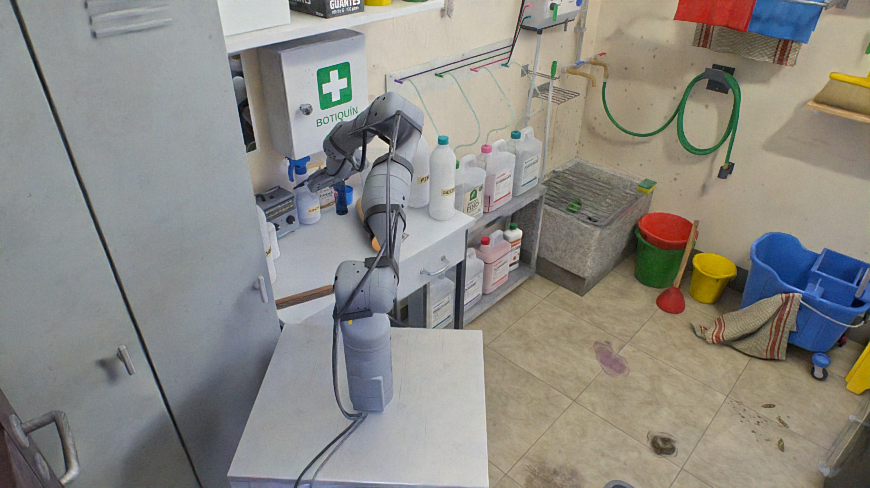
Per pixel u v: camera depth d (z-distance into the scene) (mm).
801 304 2307
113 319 1029
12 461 685
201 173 1047
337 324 979
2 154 798
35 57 786
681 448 2091
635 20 2682
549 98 2457
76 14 798
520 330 2620
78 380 1024
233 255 1176
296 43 1520
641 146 2929
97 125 879
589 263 2689
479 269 2550
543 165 2625
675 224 2904
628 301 2806
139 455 1195
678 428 2166
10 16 742
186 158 1013
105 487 1161
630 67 2795
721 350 2524
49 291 923
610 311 2741
